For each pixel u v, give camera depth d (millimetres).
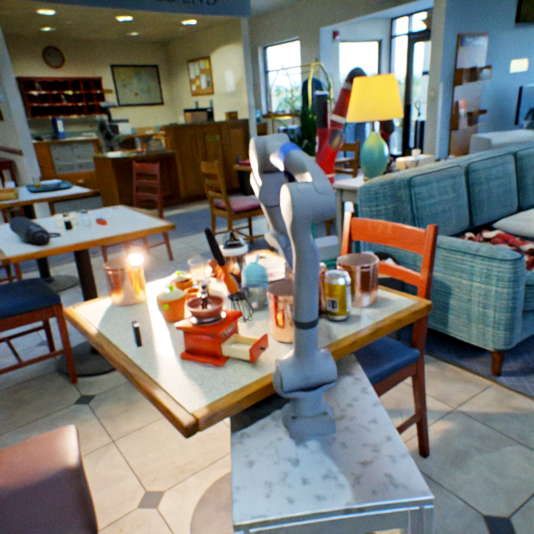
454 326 2324
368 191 2593
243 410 998
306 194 722
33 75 7639
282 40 8742
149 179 6848
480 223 2893
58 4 5448
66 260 4607
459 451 1844
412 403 2124
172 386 994
